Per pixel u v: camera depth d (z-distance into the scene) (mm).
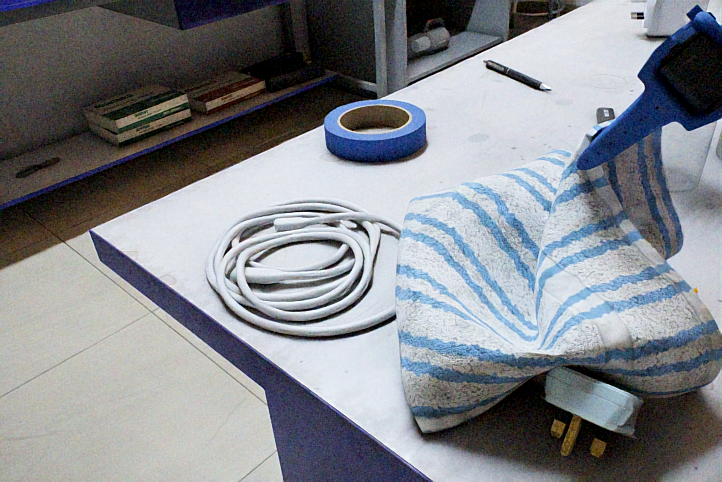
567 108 730
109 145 2195
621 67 830
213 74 2657
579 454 339
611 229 376
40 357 1545
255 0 1970
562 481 326
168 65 2493
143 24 2361
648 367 328
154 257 522
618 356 320
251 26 2710
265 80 2535
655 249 405
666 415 358
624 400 312
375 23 2422
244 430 1318
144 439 1316
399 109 697
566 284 351
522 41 951
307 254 512
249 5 1961
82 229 2042
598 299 337
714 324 344
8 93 2113
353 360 408
